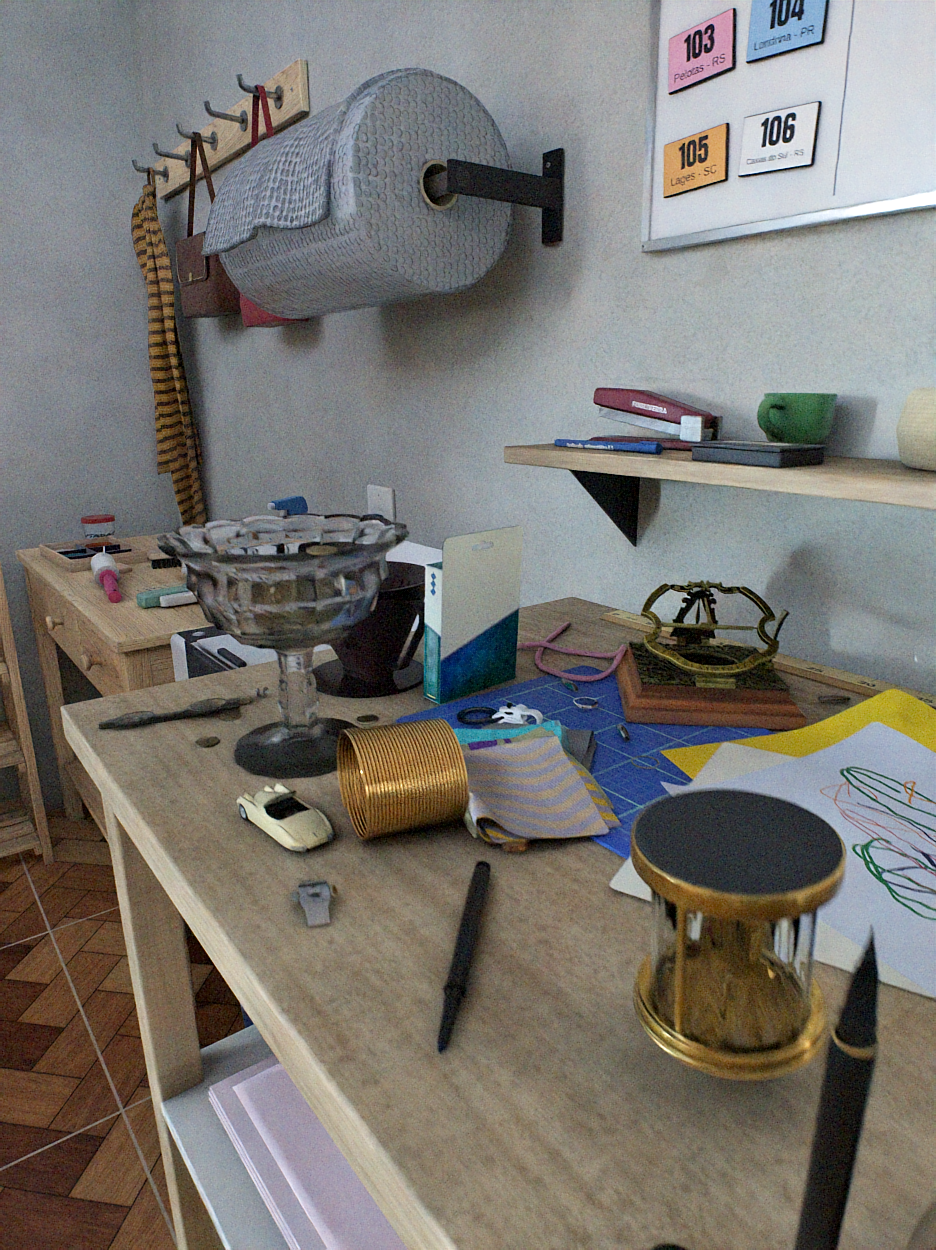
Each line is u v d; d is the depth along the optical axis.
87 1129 1.280
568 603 1.014
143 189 1.867
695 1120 0.296
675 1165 0.278
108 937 1.743
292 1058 0.344
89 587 1.629
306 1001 0.356
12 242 1.921
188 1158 0.725
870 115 0.648
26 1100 1.333
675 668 0.678
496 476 1.137
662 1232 0.255
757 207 0.742
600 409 0.875
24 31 1.835
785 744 0.602
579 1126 0.294
